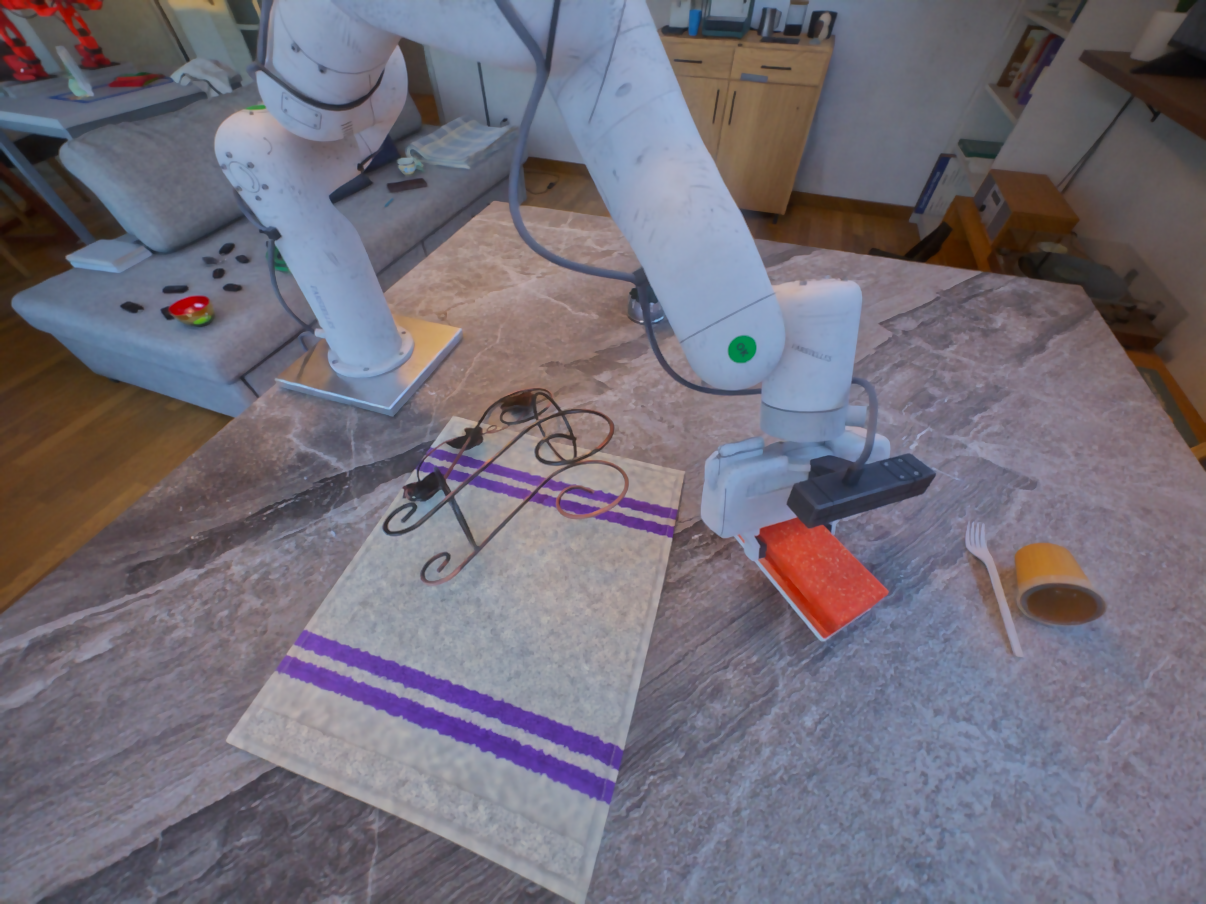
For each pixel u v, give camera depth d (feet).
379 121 1.642
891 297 2.787
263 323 5.241
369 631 1.469
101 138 5.514
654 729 1.305
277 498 1.817
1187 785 1.224
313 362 2.277
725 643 1.459
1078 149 6.329
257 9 11.132
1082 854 1.133
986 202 6.174
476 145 8.642
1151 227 5.032
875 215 10.202
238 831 1.157
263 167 1.520
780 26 8.563
